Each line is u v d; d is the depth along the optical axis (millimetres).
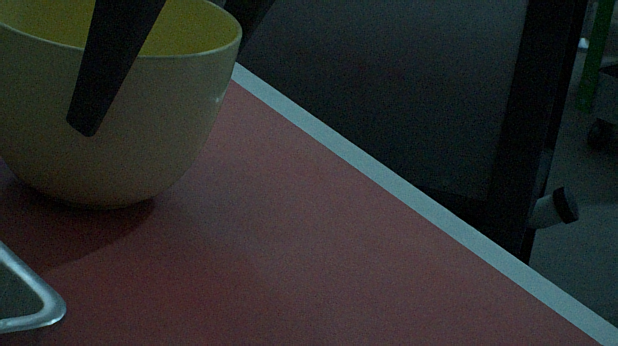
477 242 719
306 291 602
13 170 630
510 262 705
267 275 609
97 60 573
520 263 706
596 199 3303
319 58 2174
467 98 2143
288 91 2197
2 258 530
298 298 596
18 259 532
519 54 2102
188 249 619
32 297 514
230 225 644
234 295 590
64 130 601
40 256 594
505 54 2114
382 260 637
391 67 2155
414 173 2191
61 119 599
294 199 677
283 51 2182
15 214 623
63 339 542
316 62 2176
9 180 650
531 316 613
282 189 685
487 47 2117
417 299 611
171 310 572
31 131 607
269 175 696
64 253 599
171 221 639
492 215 2175
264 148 723
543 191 2466
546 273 2940
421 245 655
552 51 2091
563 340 599
